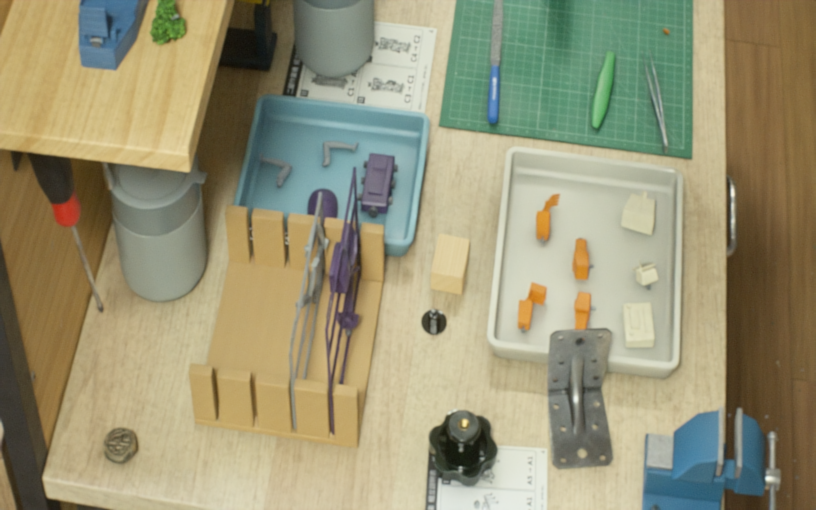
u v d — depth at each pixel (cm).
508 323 146.5
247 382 135.6
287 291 148.1
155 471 137.6
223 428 140.2
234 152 158.8
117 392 142.3
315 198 153.4
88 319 146.9
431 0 171.4
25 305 129.7
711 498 134.8
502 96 163.0
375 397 142.2
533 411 141.4
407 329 146.5
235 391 136.6
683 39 168.1
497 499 136.0
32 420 133.5
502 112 161.7
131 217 140.3
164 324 146.6
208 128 160.6
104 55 114.6
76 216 128.1
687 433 134.0
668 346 144.8
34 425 134.1
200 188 143.8
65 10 119.3
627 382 143.2
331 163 157.6
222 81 164.4
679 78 164.7
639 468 138.0
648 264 148.9
